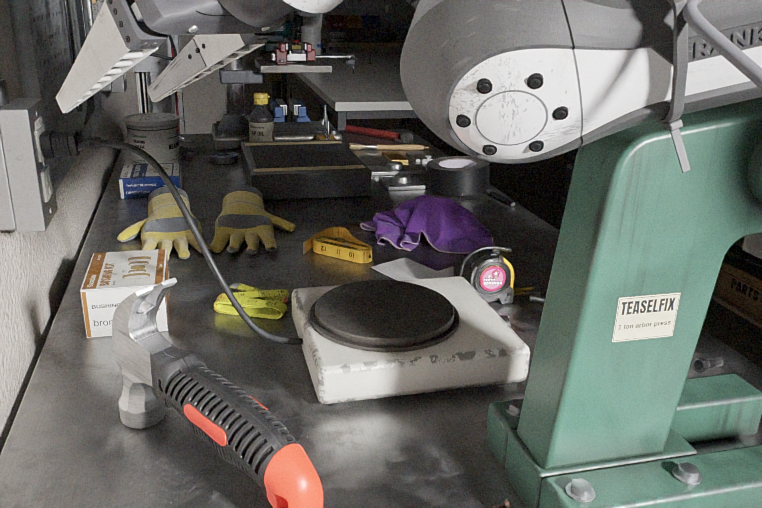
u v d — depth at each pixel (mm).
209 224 1211
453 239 1152
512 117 310
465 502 574
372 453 630
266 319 875
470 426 673
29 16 797
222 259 1060
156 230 1110
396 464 617
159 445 633
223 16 415
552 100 304
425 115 335
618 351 517
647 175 471
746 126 476
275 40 4642
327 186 1359
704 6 282
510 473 593
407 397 718
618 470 546
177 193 719
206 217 1246
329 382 674
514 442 581
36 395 704
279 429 529
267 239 1100
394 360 689
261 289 960
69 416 671
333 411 691
